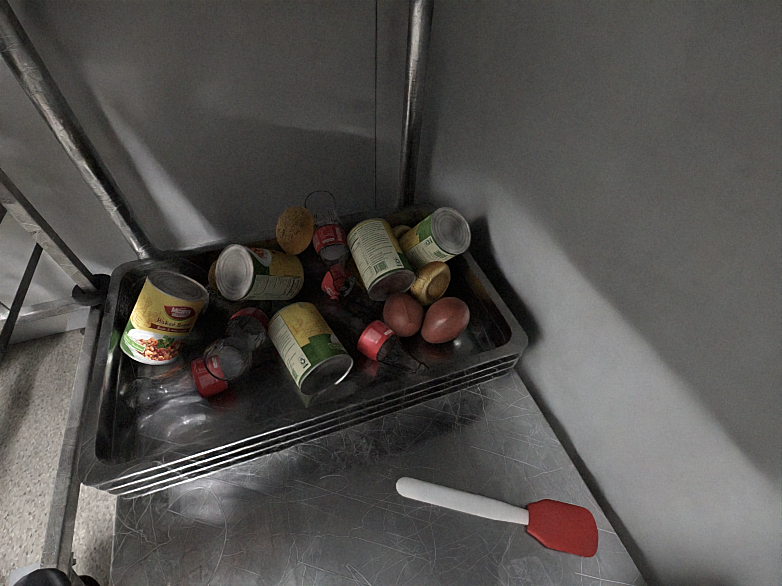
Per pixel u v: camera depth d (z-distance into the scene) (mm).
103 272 764
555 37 381
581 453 512
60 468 514
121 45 500
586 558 418
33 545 573
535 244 501
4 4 380
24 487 628
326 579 398
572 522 436
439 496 451
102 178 548
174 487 452
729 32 239
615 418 434
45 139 550
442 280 553
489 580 402
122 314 482
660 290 339
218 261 491
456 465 483
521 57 437
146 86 548
